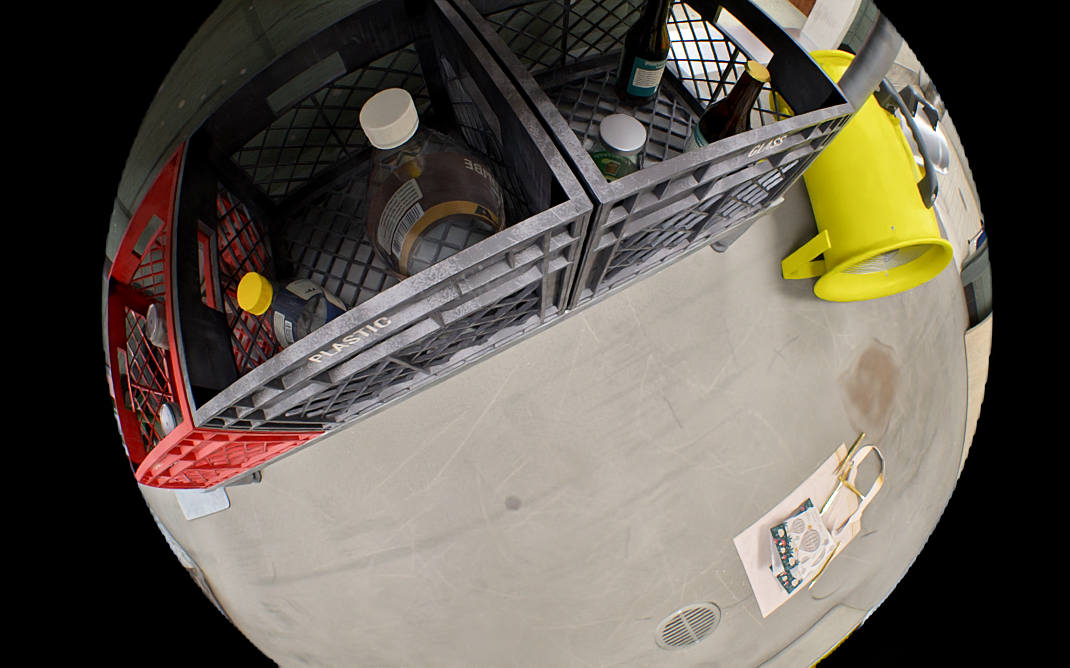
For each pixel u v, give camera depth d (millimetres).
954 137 1000
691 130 585
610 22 649
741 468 680
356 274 520
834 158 522
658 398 710
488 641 587
